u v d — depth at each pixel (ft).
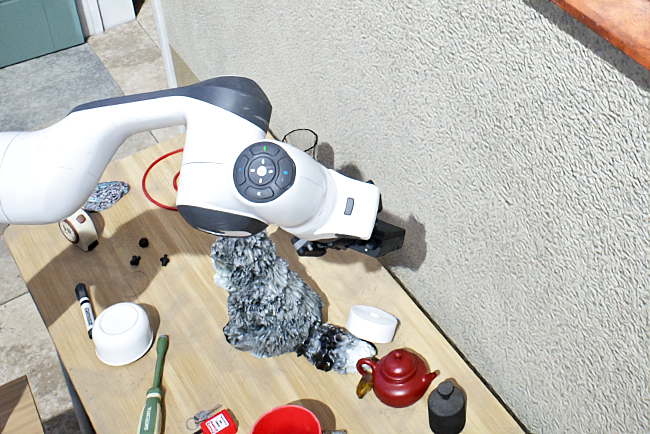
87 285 6.869
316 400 6.117
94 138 4.549
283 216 4.278
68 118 4.588
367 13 6.233
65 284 6.882
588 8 4.234
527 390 6.043
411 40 5.867
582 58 4.564
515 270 5.701
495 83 5.249
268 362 6.340
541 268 5.454
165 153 7.870
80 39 13.412
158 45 13.407
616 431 5.340
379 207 5.068
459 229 6.119
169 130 12.076
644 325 4.820
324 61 7.028
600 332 5.164
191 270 6.942
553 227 5.221
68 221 7.032
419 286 6.889
